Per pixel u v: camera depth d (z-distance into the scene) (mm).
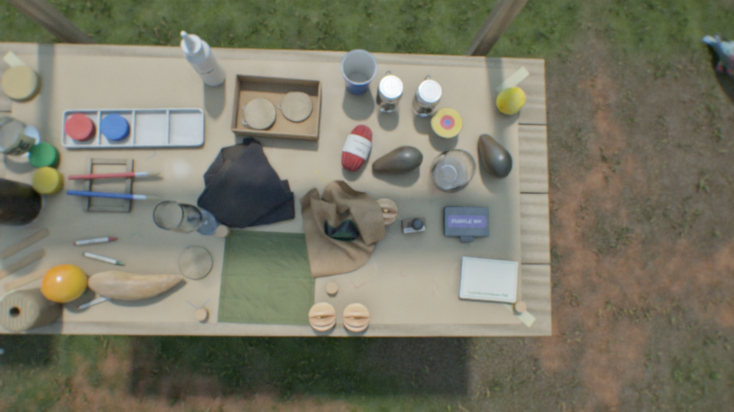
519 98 935
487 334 943
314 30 1714
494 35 990
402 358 1615
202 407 1563
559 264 1677
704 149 1751
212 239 932
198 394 1567
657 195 1723
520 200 974
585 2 1784
